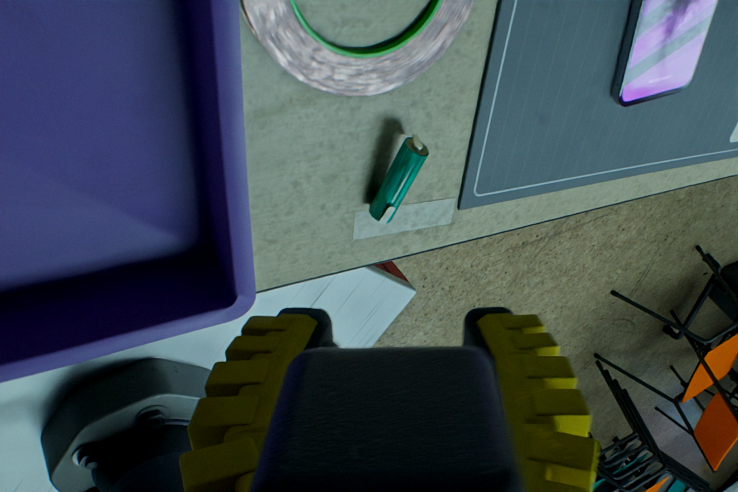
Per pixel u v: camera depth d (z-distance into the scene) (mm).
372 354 65
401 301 658
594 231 2191
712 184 2464
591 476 104
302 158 296
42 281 257
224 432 110
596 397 3393
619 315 2816
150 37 219
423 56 290
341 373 61
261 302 547
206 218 282
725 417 2337
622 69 370
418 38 282
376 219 335
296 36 249
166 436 503
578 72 359
